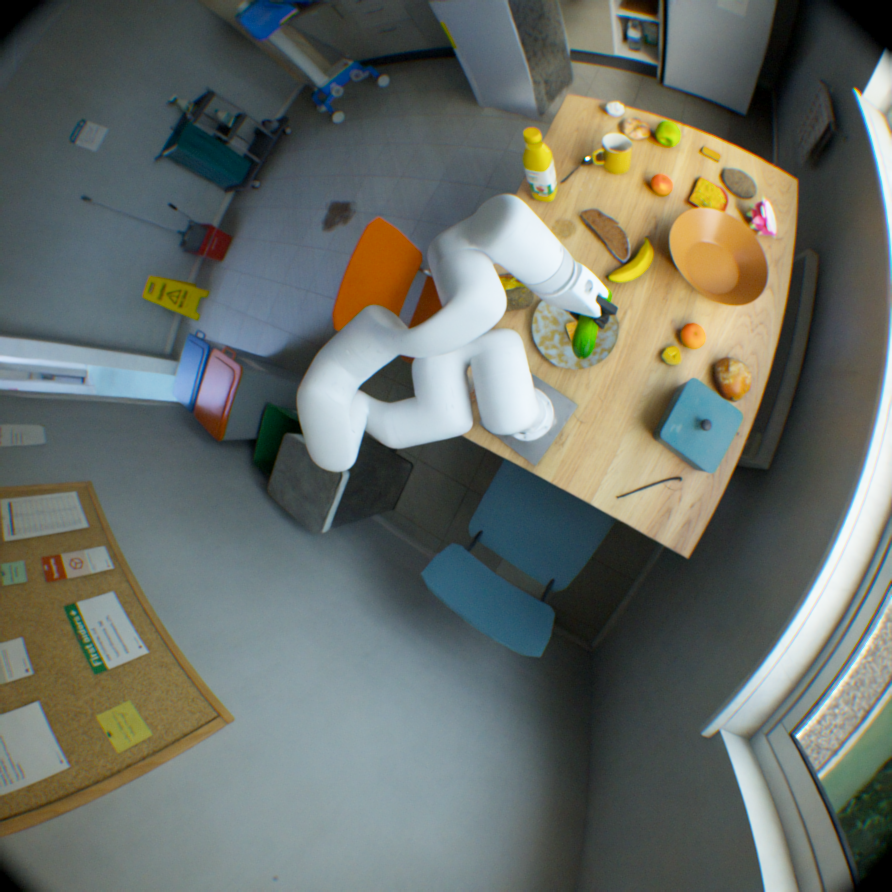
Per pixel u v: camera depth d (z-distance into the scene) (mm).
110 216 1600
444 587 875
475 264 350
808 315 585
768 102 764
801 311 596
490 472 1612
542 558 1099
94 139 1043
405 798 516
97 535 699
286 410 1624
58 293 1514
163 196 1916
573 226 751
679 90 1037
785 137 695
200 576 852
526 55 963
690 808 302
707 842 205
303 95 2195
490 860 400
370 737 646
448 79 1616
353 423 585
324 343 1978
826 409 484
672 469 690
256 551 1102
